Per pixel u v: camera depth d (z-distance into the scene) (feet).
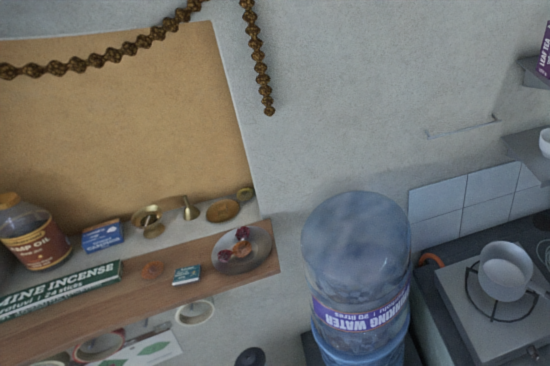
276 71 3.058
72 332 3.084
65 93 3.037
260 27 2.845
